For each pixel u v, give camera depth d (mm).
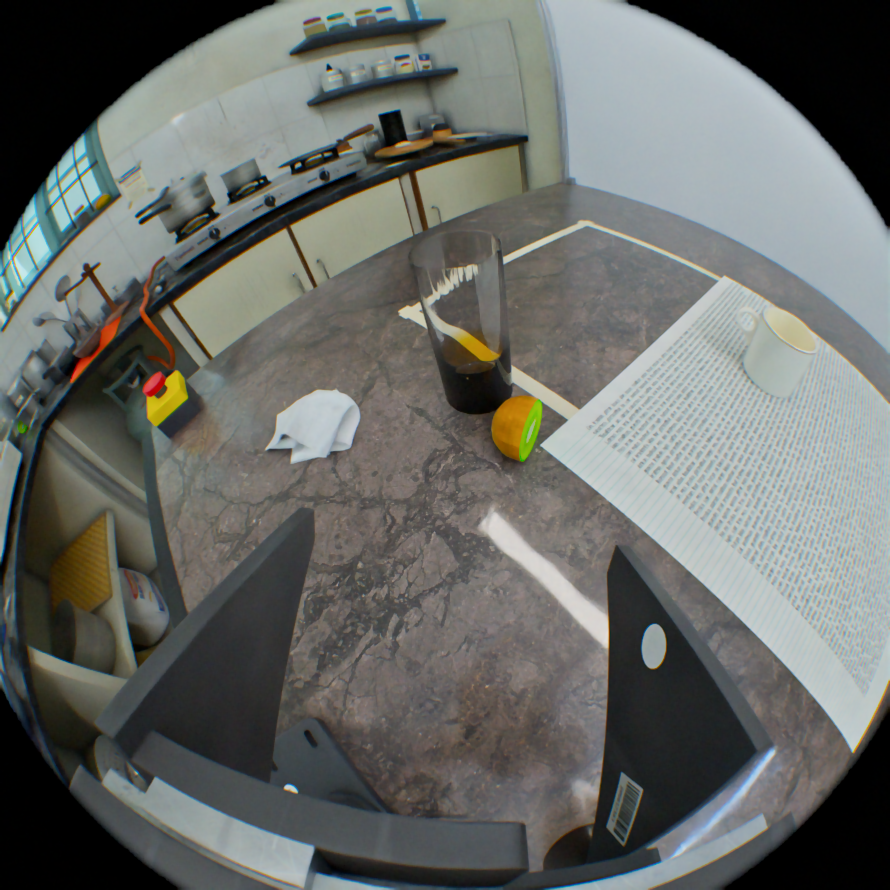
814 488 245
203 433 431
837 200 217
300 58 709
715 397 321
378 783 199
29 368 640
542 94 853
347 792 189
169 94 477
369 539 308
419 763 206
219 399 464
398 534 306
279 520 334
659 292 429
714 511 262
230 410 443
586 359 377
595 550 269
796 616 195
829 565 204
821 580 201
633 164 569
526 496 304
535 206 650
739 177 394
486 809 180
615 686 79
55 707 323
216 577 311
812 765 110
